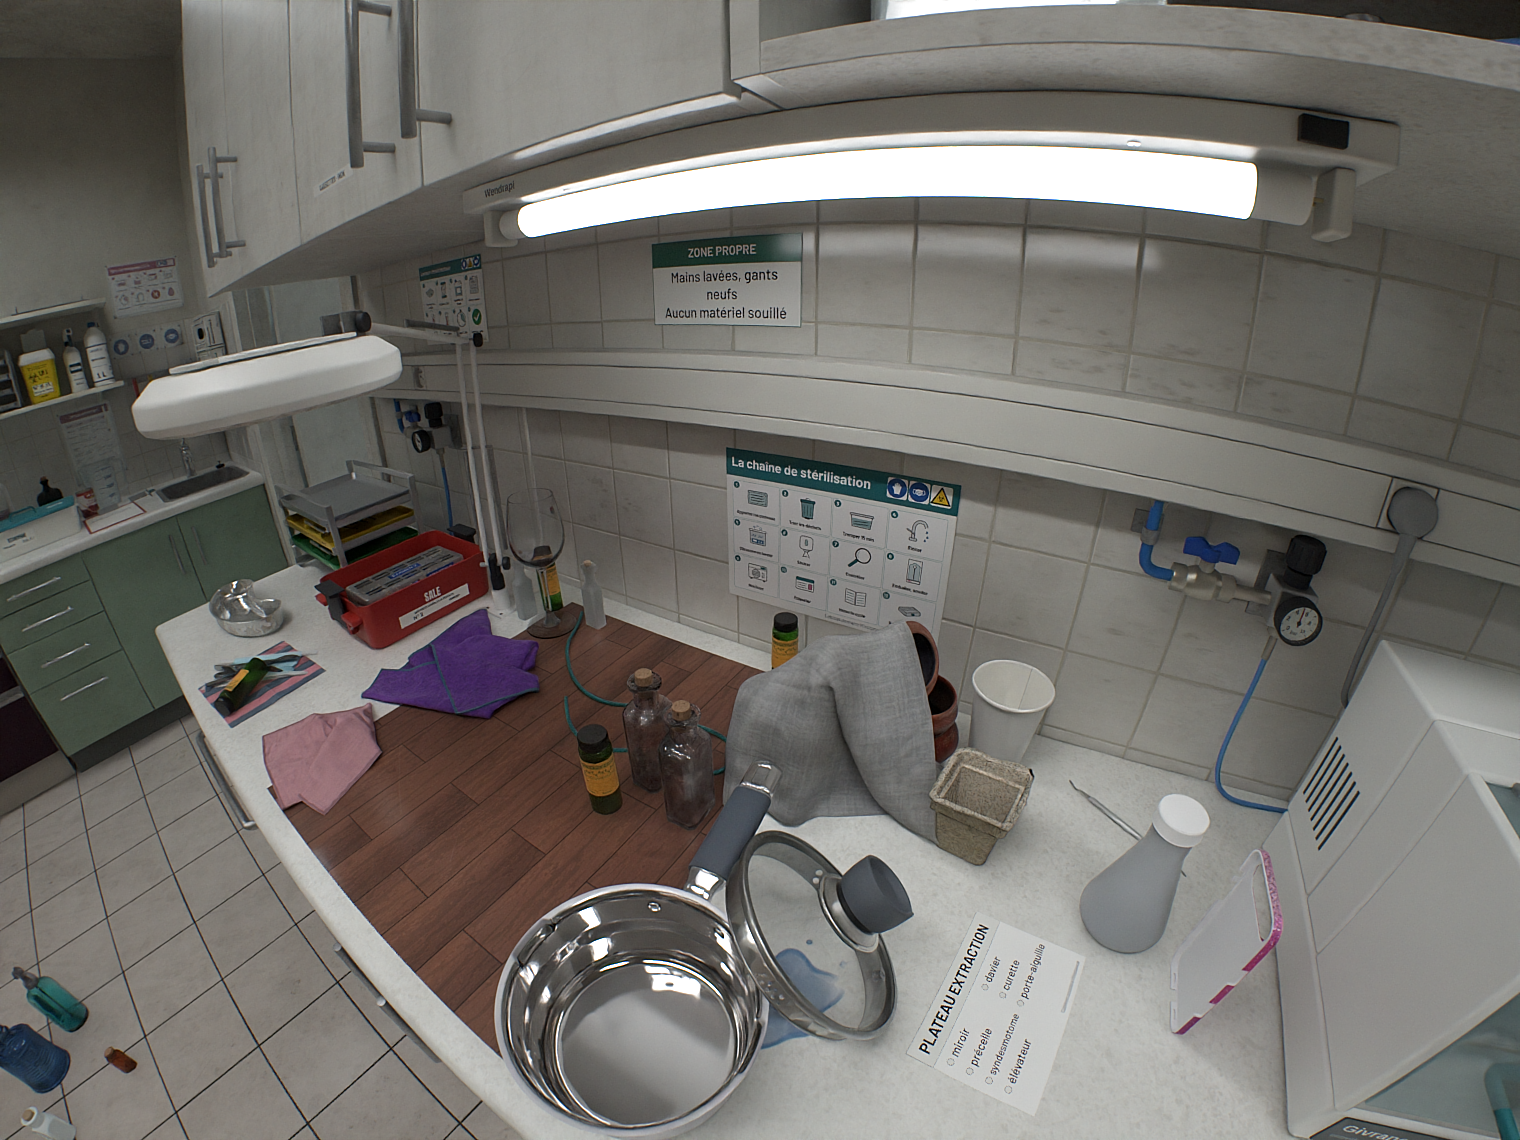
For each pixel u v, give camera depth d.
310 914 1.203
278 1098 0.772
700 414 0.683
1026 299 0.496
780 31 0.246
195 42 0.577
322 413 1.959
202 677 0.729
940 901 0.463
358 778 0.580
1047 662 0.619
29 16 0.836
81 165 1.326
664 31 0.254
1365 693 0.343
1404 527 0.321
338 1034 0.936
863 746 0.534
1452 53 0.096
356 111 0.356
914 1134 0.288
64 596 1.361
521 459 0.974
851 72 0.235
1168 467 0.441
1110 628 0.565
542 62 0.298
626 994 0.385
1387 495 0.339
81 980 0.841
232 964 1.020
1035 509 0.568
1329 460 0.360
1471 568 0.306
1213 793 0.532
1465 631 0.348
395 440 1.205
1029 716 0.537
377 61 0.372
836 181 0.314
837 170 0.309
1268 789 0.512
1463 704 0.253
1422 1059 0.157
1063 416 0.477
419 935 0.418
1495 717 0.235
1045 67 0.201
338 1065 0.872
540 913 0.453
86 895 1.056
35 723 1.300
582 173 0.384
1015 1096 0.301
